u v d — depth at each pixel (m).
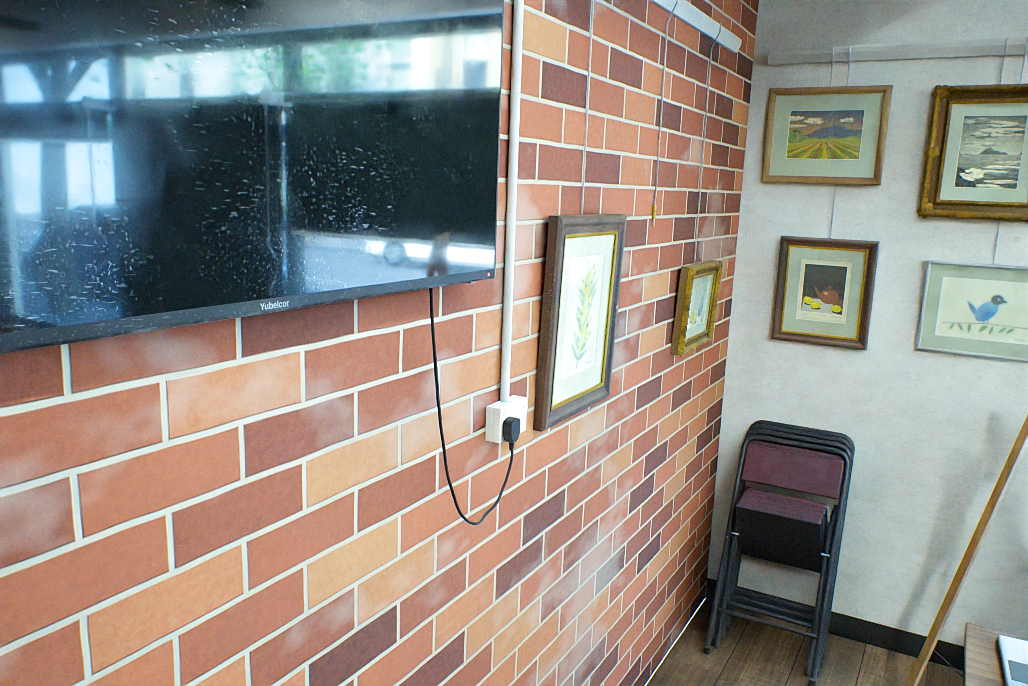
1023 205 2.801
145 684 1.026
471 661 1.781
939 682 3.076
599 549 2.391
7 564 0.852
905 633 3.242
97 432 0.923
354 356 1.302
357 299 1.291
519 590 1.949
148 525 0.999
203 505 1.071
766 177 3.225
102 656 0.966
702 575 3.552
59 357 0.873
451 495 1.618
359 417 1.333
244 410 1.113
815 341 3.224
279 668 1.240
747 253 3.333
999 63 2.811
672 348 2.738
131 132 0.831
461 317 1.567
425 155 1.274
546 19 1.712
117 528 0.962
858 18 3.005
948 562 3.130
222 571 1.115
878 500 3.223
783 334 3.286
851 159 3.070
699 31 2.585
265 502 1.170
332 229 1.110
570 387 2.014
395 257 1.240
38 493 0.872
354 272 1.161
